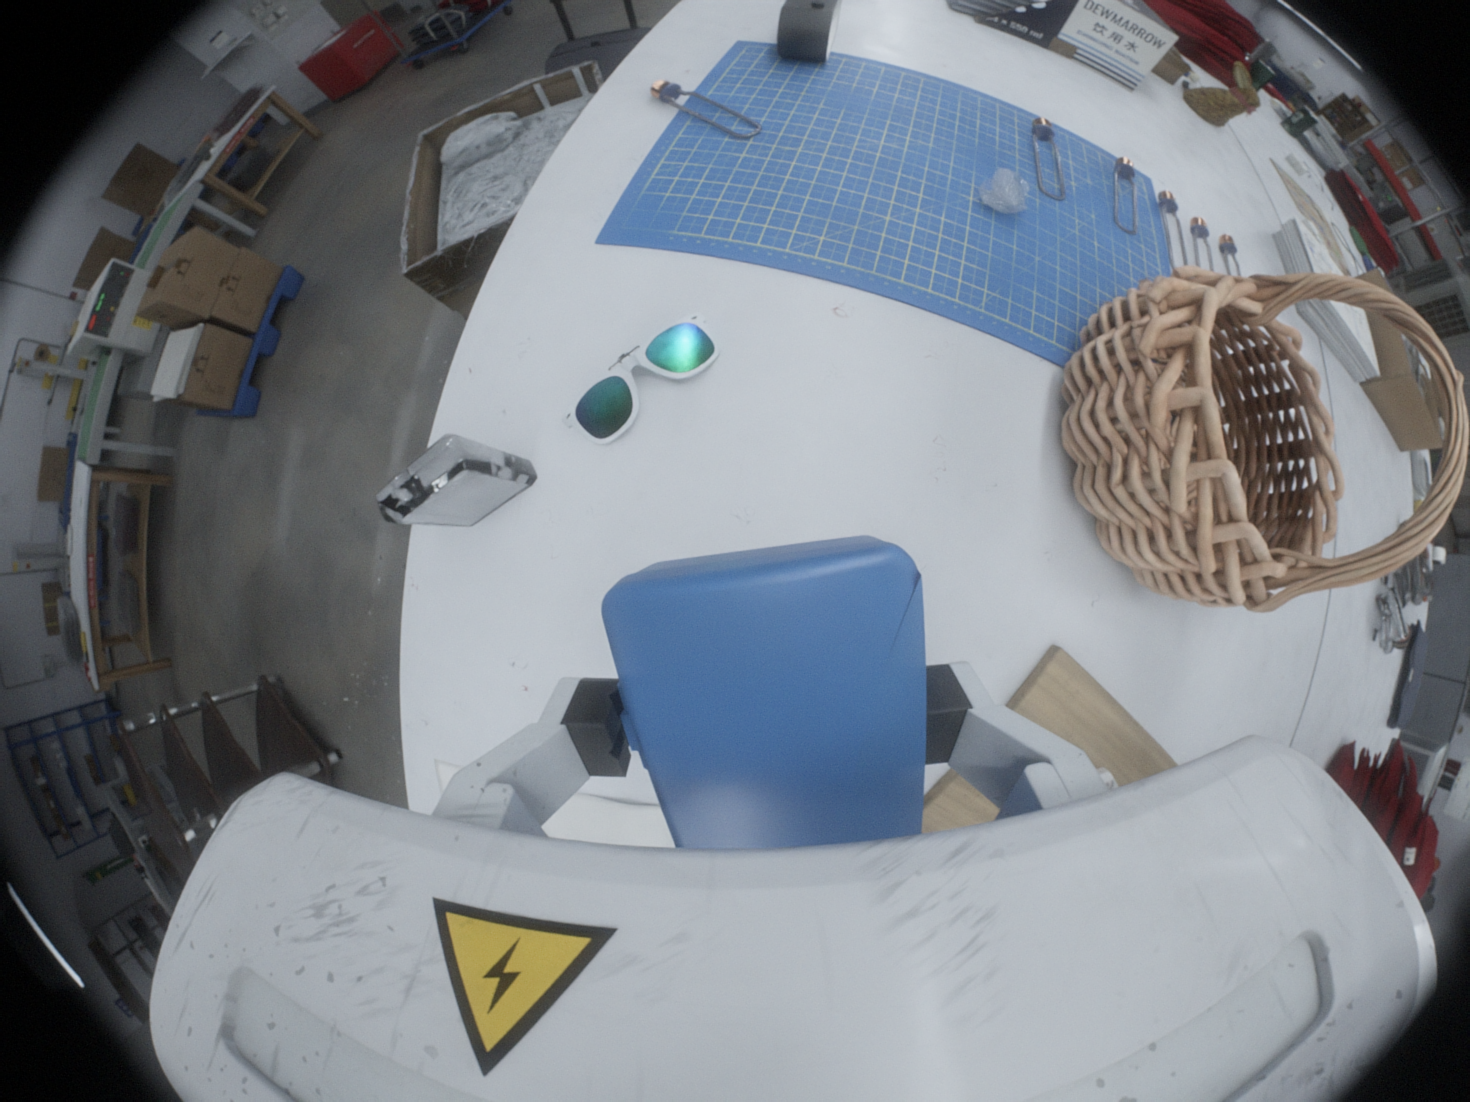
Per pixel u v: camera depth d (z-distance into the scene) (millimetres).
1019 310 324
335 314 1211
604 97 314
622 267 331
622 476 343
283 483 1261
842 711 77
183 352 745
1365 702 340
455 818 57
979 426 335
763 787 81
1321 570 147
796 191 320
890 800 82
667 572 78
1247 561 199
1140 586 340
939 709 80
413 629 355
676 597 73
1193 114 268
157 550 1312
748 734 78
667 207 323
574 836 365
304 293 1203
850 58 300
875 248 323
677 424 340
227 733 881
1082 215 312
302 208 1162
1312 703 343
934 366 333
